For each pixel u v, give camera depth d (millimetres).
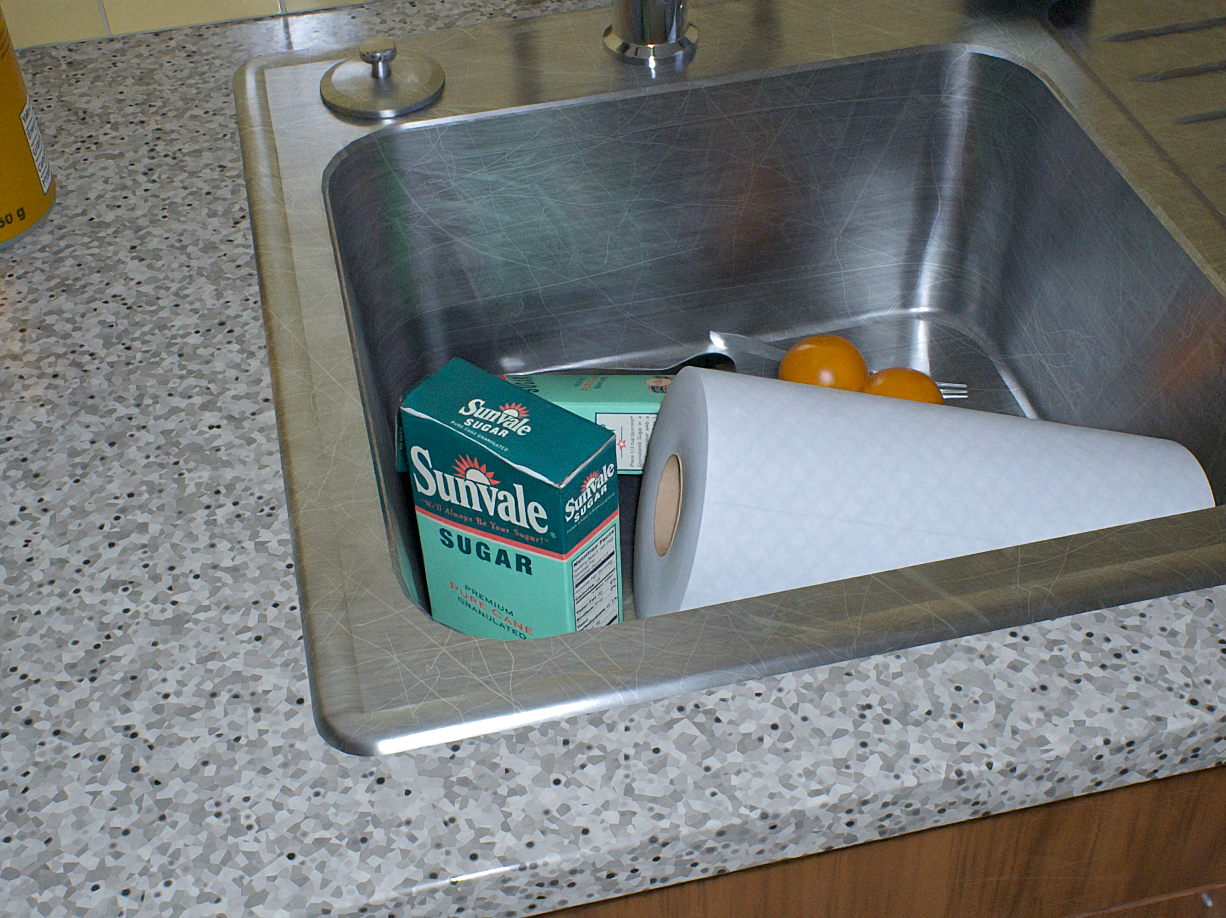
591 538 717
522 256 962
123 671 625
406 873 555
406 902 554
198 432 723
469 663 618
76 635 639
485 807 574
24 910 551
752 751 587
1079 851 701
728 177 961
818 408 725
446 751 592
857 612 630
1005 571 643
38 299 799
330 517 677
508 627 761
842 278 1020
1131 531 656
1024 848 690
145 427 727
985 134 963
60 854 566
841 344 944
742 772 580
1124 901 736
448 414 712
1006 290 990
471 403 716
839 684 608
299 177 865
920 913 704
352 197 897
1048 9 979
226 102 927
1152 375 839
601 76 929
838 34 954
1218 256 786
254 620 641
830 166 972
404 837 566
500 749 592
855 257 1013
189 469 706
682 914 665
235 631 638
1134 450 758
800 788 575
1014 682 606
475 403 716
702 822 566
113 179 874
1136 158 849
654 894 651
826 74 936
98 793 584
